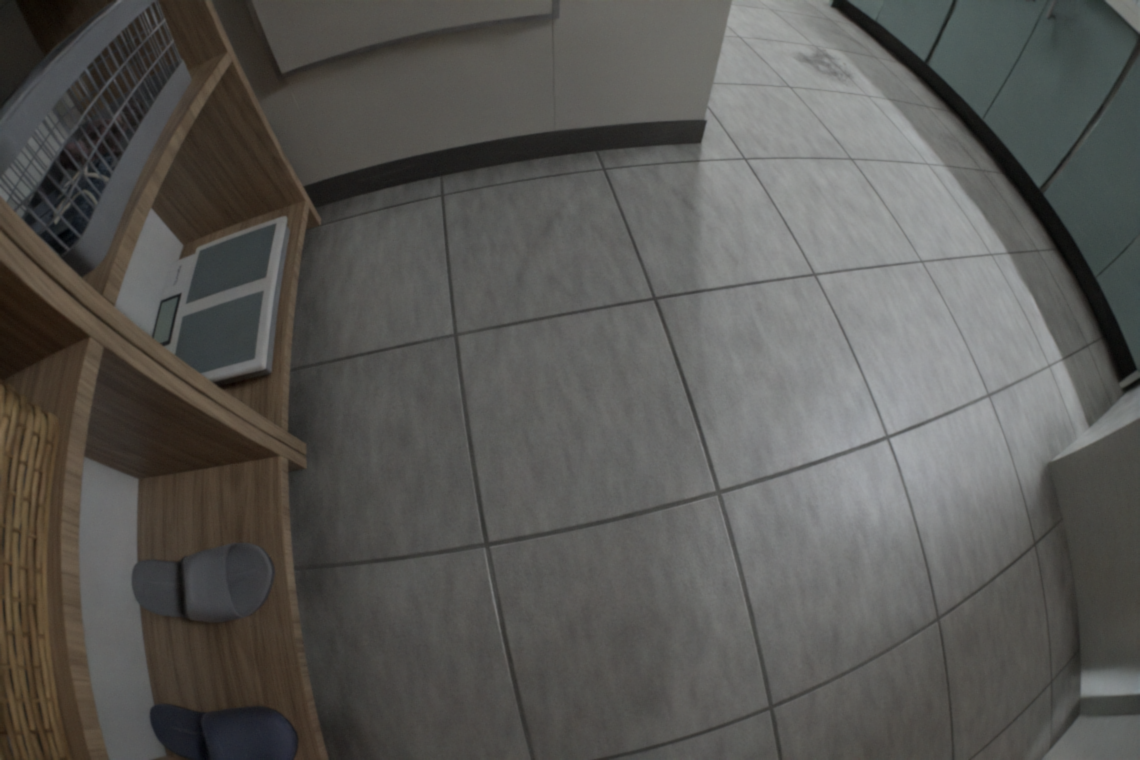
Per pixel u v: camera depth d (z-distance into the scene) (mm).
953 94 1019
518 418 615
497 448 598
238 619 430
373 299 698
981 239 779
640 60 664
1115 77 346
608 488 575
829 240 749
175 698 370
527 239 742
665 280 706
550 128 771
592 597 519
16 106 120
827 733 421
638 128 799
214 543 468
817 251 737
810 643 479
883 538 530
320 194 769
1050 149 686
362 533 549
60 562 160
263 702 387
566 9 559
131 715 307
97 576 359
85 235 234
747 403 620
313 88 575
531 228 752
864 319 678
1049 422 586
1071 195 665
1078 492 467
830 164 846
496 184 799
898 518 540
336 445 599
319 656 477
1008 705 377
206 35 381
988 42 733
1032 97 673
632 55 653
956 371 636
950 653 443
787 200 789
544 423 612
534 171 813
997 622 449
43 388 211
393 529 552
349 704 452
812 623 490
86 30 172
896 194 819
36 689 102
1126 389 605
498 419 614
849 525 542
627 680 474
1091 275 694
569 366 646
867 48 1181
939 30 898
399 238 750
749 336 664
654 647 490
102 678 292
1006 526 515
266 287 580
